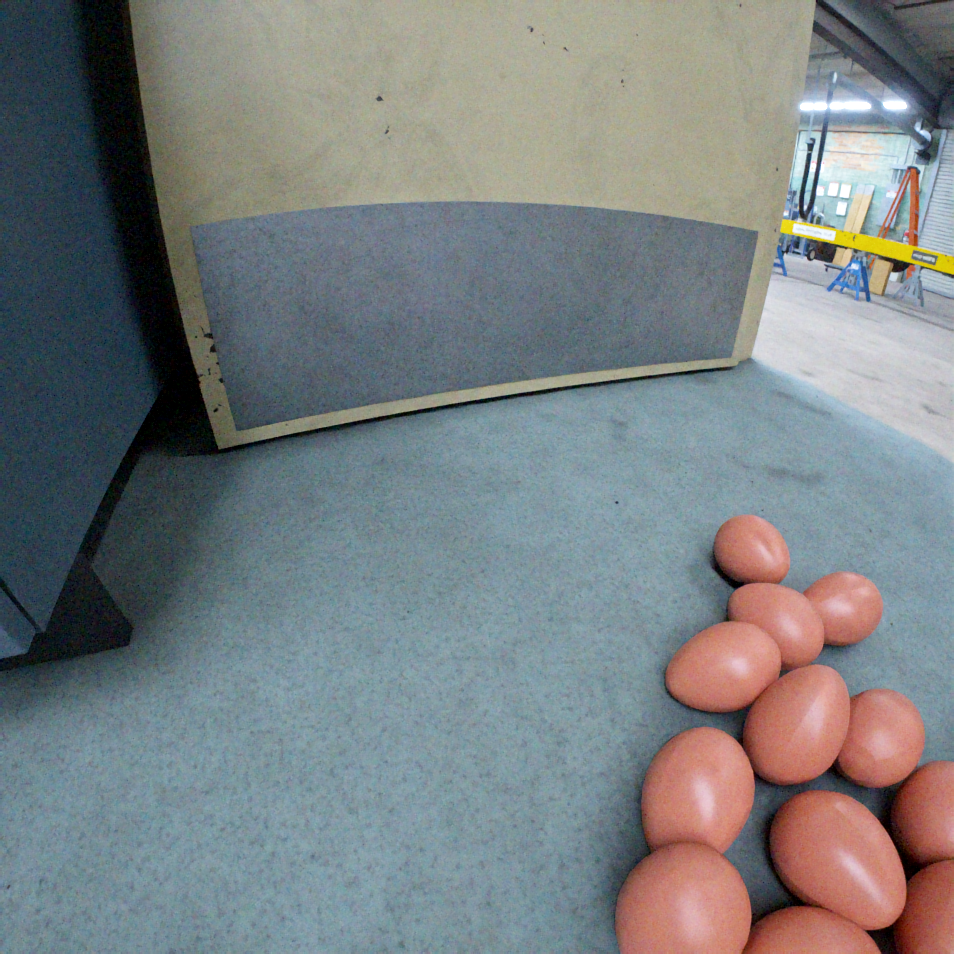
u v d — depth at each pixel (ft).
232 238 1.332
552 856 0.634
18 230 0.668
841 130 21.062
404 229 1.551
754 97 1.675
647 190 1.802
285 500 1.491
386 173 1.413
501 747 0.814
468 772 0.770
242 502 1.478
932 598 1.041
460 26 1.183
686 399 2.243
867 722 0.619
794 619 0.827
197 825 0.636
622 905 0.465
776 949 0.376
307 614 1.088
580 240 1.832
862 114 19.362
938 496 1.505
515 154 1.529
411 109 1.310
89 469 0.947
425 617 1.094
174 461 1.713
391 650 1.009
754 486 1.570
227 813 0.665
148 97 0.972
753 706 0.735
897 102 15.186
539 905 0.566
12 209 0.640
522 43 1.279
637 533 1.355
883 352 3.671
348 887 0.584
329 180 1.356
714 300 2.310
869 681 0.851
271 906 0.542
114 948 0.435
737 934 0.375
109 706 0.809
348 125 1.271
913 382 2.901
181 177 1.154
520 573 1.222
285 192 1.322
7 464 0.620
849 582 0.892
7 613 0.552
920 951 0.311
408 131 1.352
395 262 1.610
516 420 1.988
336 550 1.290
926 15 9.787
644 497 1.512
